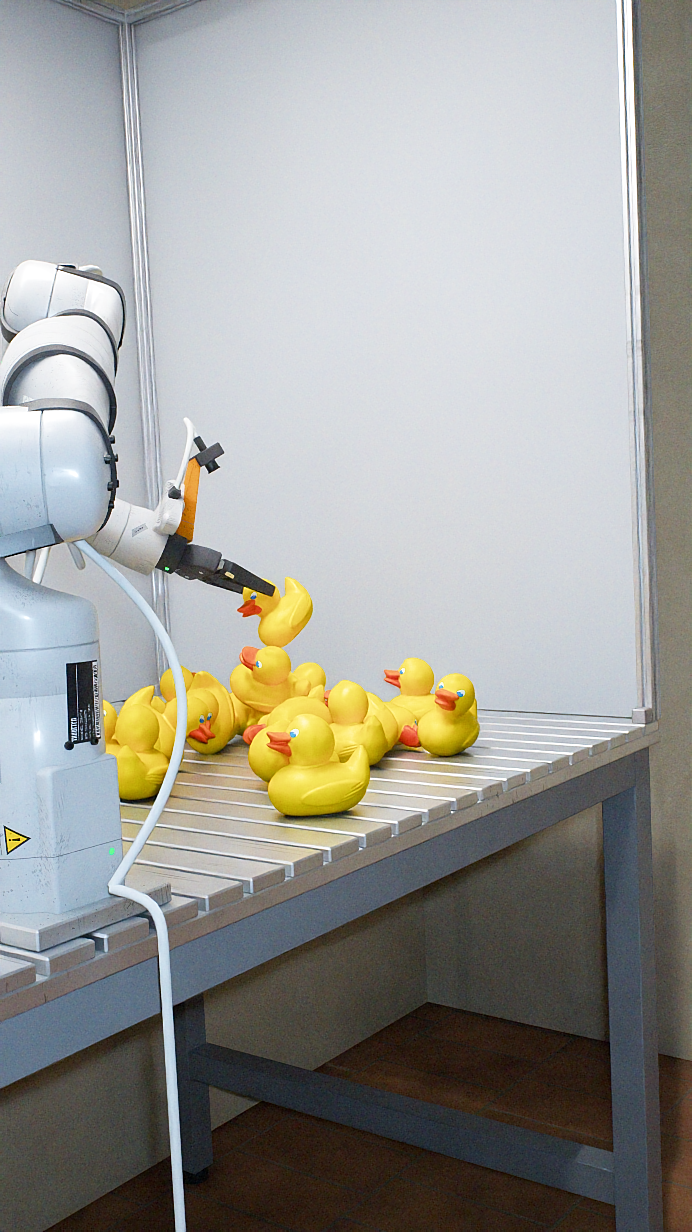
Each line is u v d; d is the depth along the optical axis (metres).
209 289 1.916
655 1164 1.581
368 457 1.773
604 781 1.452
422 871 1.144
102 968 0.819
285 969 2.377
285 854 1.002
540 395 1.610
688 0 2.228
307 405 1.827
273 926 0.974
